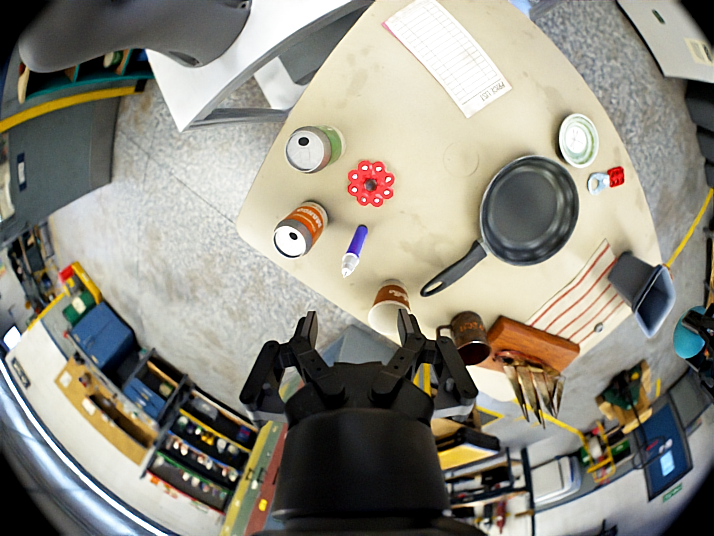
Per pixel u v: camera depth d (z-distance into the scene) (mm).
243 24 312
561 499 2346
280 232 370
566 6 476
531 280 463
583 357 1514
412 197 425
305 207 417
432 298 523
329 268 524
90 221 1661
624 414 1432
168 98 404
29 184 489
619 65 532
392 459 70
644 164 747
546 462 3143
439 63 302
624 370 1534
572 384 1708
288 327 1742
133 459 1602
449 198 414
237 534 714
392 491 58
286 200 462
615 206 342
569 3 455
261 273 1530
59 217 1822
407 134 373
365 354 1499
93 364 1735
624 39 415
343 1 288
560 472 2607
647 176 770
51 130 515
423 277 500
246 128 1088
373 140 386
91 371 1911
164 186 1319
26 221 544
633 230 350
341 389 122
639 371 1404
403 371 136
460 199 411
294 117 382
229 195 1290
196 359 2374
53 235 2133
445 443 1401
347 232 477
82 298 2091
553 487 2520
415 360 154
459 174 391
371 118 368
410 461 71
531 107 306
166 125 1103
